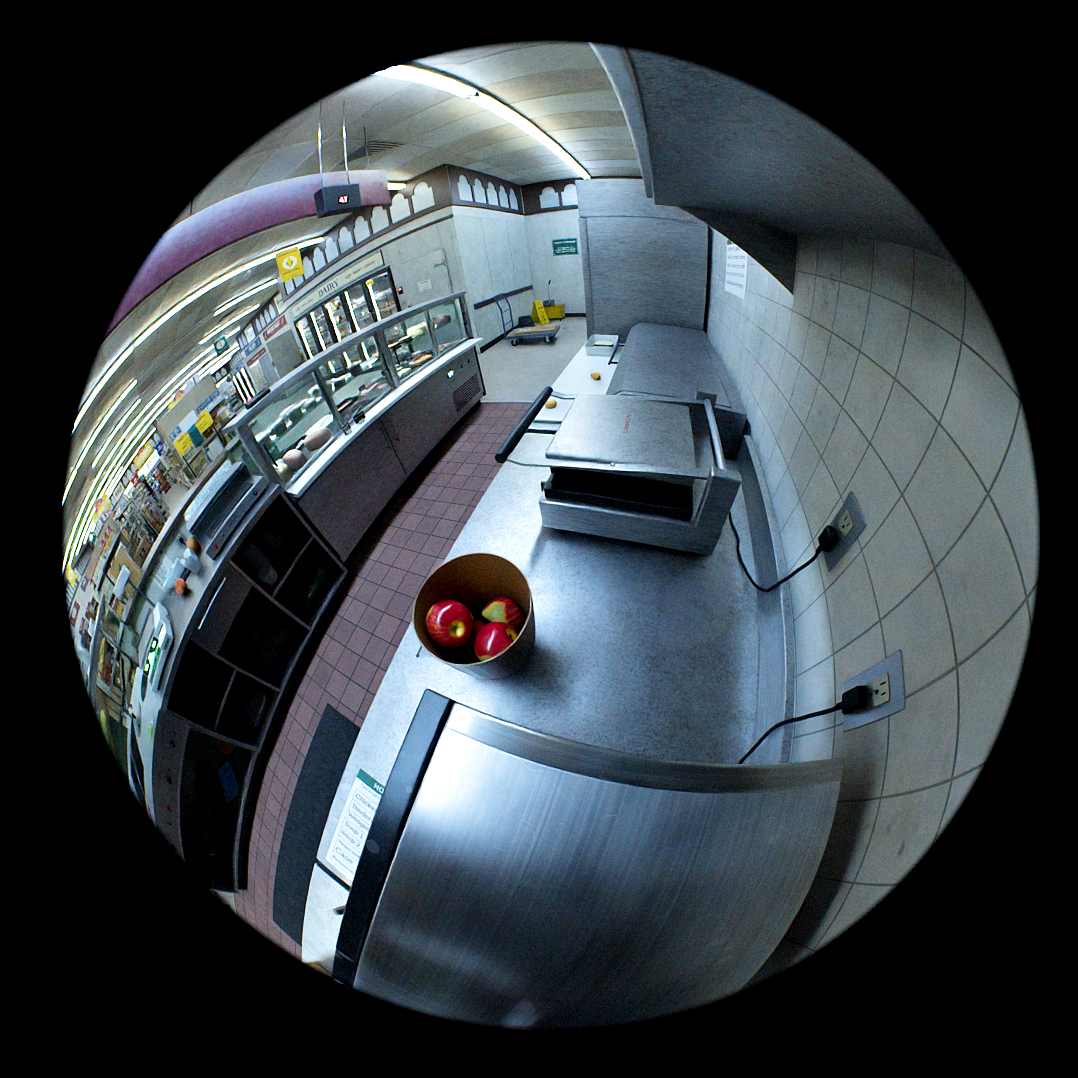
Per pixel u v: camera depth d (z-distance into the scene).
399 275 3.637
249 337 5.938
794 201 0.121
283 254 1.810
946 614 0.093
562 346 4.462
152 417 3.554
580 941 0.074
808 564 0.392
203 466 2.076
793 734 0.311
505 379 3.667
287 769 0.947
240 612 1.374
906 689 0.123
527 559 0.682
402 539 2.009
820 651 0.323
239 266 1.513
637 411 0.678
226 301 2.341
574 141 1.637
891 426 0.196
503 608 0.516
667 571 0.623
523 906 0.104
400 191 2.227
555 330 4.498
